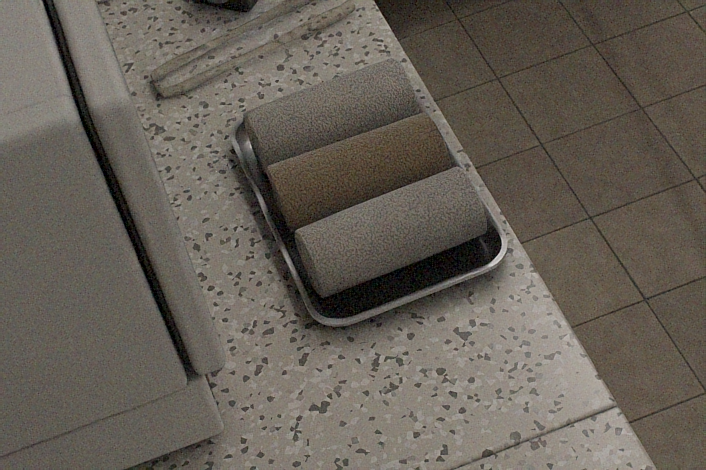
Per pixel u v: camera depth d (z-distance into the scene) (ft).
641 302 7.269
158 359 3.189
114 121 2.667
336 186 3.826
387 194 3.750
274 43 4.512
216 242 4.003
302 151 4.024
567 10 8.921
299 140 4.001
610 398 3.441
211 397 3.388
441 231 3.690
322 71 4.431
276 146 3.991
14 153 2.631
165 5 4.789
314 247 3.644
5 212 2.726
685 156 7.911
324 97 4.021
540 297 3.686
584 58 8.587
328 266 3.637
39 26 2.829
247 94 4.413
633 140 8.057
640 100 8.265
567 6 8.943
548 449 3.370
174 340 3.274
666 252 7.466
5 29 2.839
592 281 7.411
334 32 4.551
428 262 3.819
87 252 2.876
